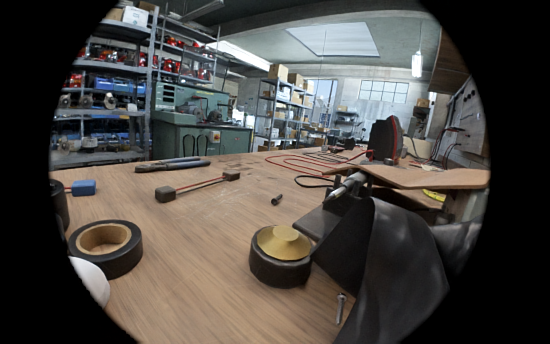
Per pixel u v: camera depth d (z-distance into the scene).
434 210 0.265
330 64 8.023
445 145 1.469
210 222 0.220
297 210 0.281
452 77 1.062
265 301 0.130
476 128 0.616
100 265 0.113
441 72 1.051
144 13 1.558
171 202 0.250
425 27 3.434
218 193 0.301
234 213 0.248
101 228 0.149
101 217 0.188
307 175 0.461
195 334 0.099
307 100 4.971
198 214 0.232
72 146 1.569
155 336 0.091
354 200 0.247
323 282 0.154
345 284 0.126
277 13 4.348
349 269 0.122
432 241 0.077
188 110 2.240
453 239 0.113
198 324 0.106
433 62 5.078
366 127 7.405
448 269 0.112
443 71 1.024
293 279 0.142
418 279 0.071
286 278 0.140
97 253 0.119
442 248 0.116
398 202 0.373
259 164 0.520
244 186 0.345
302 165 0.583
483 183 0.152
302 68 8.839
